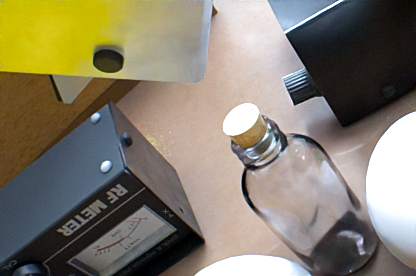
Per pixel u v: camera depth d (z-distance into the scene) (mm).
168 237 315
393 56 320
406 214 218
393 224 222
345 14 293
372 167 241
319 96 339
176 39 100
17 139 401
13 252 258
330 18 291
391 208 223
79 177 279
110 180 268
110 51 100
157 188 295
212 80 421
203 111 400
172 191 321
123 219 287
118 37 97
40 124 411
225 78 416
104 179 270
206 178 353
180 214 304
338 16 292
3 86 381
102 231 283
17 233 268
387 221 225
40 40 95
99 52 99
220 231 319
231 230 317
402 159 227
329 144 335
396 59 322
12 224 275
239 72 415
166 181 323
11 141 398
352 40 304
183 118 403
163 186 309
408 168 223
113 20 93
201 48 104
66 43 97
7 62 99
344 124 335
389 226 224
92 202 268
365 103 332
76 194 270
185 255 315
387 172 229
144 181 281
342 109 328
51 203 273
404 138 234
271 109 374
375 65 319
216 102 401
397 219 220
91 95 434
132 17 93
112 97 447
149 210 295
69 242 274
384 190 227
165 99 428
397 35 313
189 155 374
